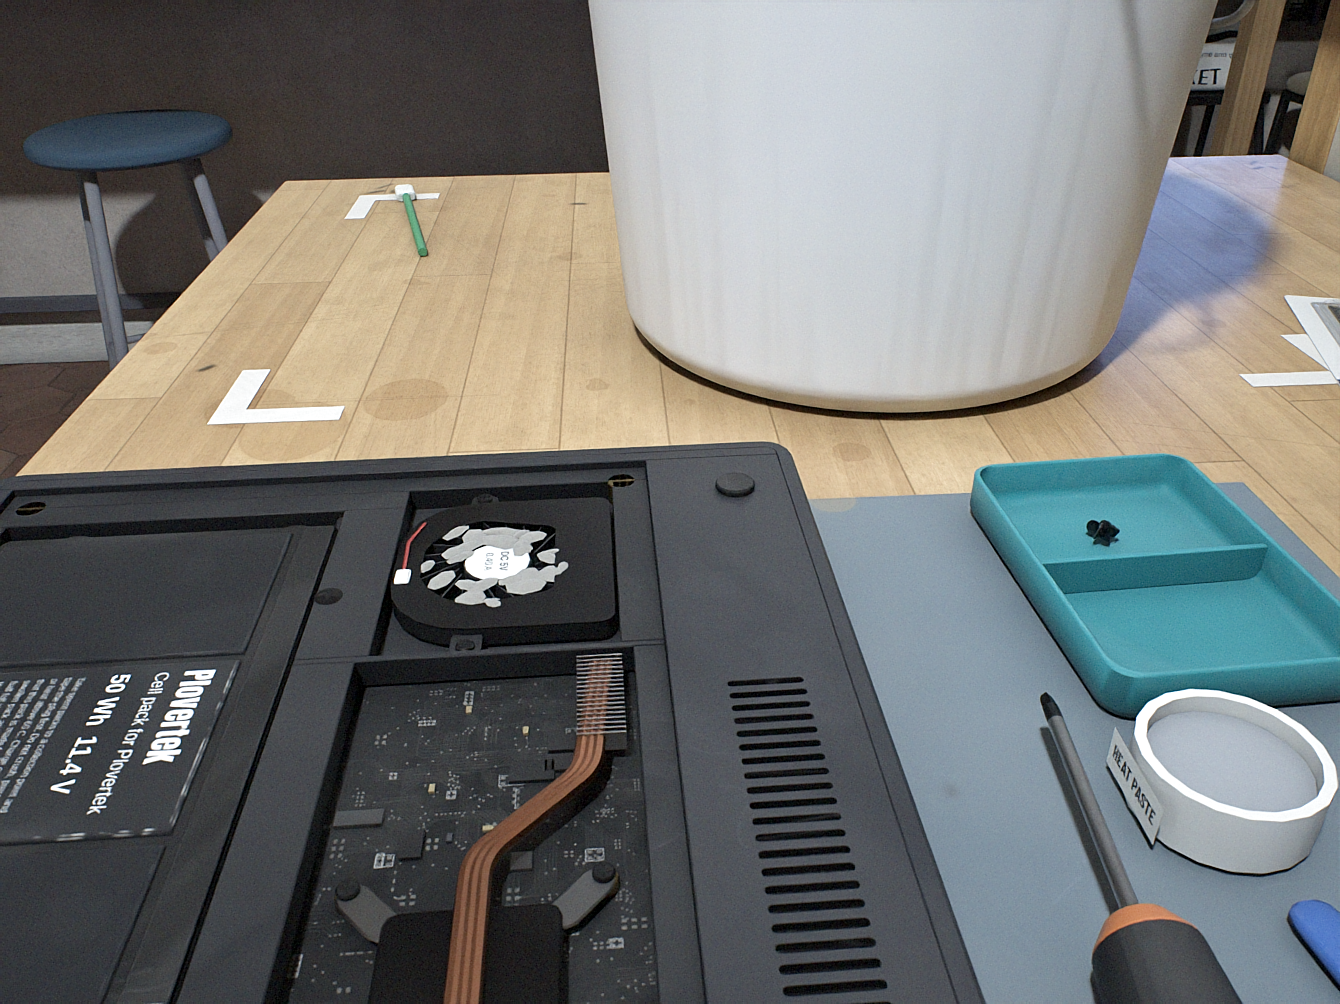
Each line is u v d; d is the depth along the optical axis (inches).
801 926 7.86
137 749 9.58
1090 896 9.32
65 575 11.88
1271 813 9.16
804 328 16.28
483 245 24.80
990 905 9.25
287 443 16.71
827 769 9.13
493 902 8.54
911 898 8.00
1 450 83.68
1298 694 11.15
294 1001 7.83
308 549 12.26
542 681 10.78
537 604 11.31
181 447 16.63
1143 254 23.76
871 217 15.05
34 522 12.78
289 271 23.44
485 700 10.55
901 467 15.86
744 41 14.35
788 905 7.98
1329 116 29.19
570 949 8.17
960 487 15.35
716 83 14.90
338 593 11.47
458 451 16.43
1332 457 15.97
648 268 17.85
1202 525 14.08
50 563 12.08
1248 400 17.60
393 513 12.86
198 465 16.14
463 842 9.06
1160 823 9.68
